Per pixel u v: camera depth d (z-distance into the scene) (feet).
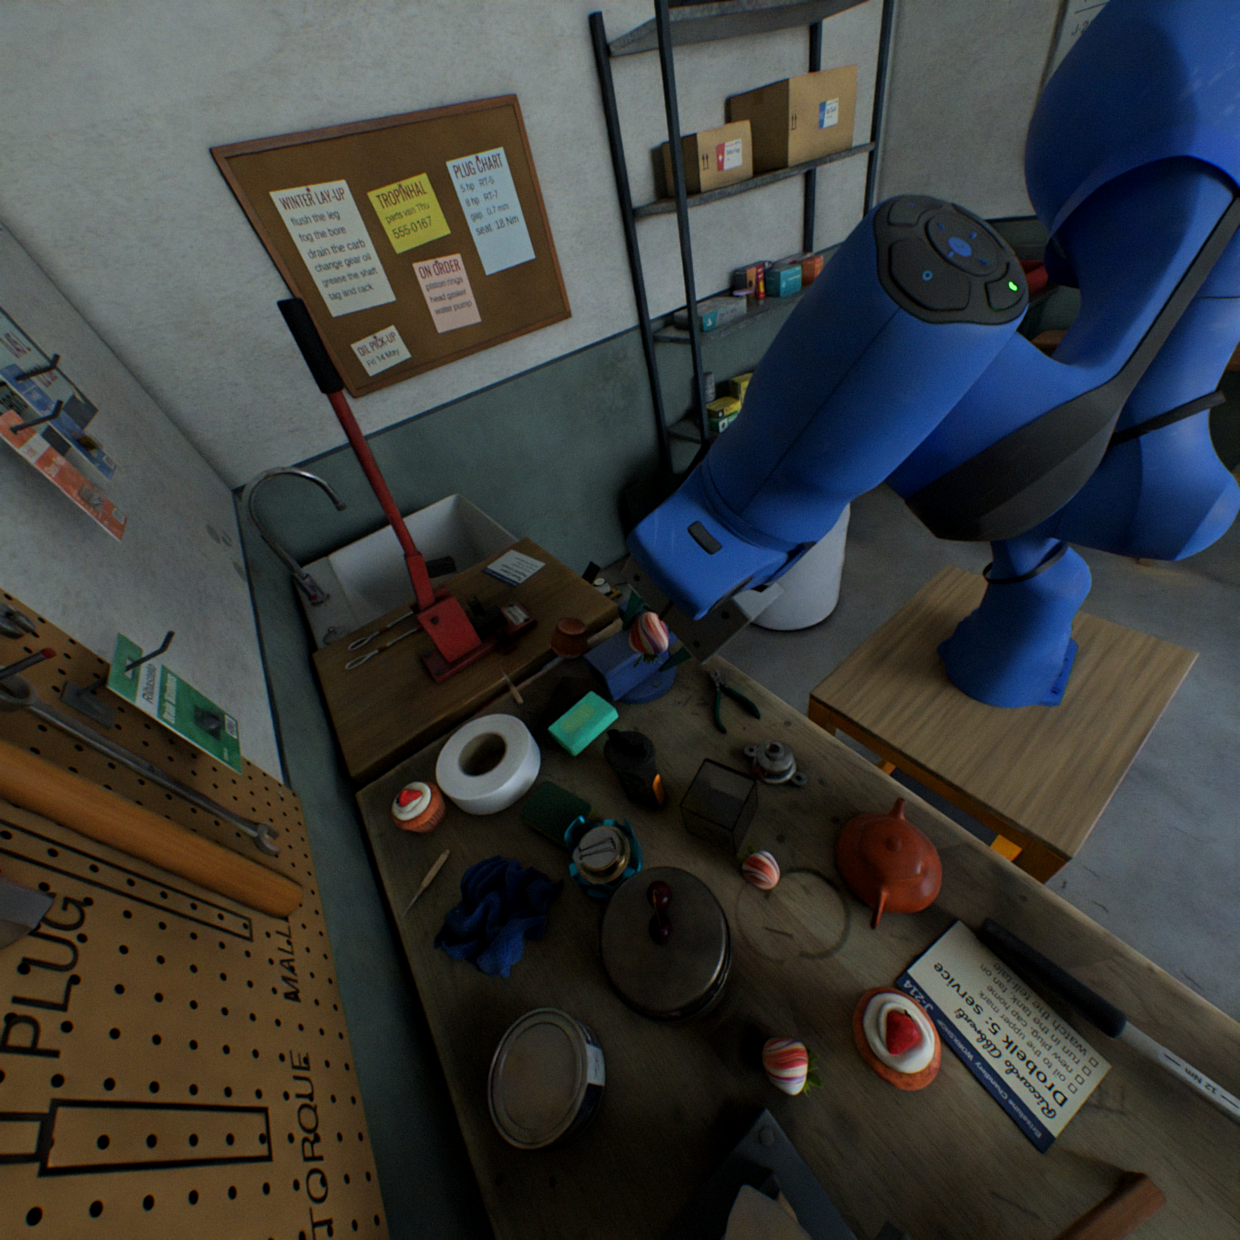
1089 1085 1.447
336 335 5.141
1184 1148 1.338
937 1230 1.318
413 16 4.457
